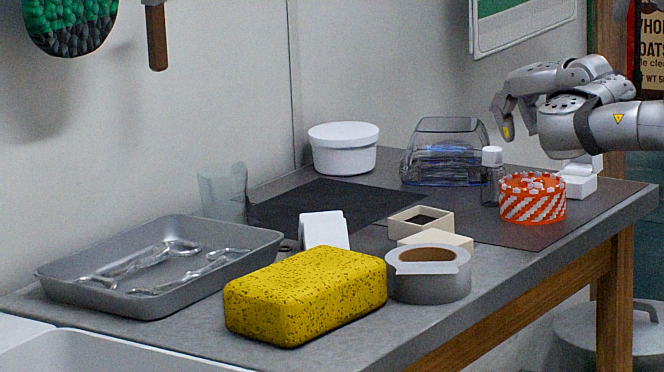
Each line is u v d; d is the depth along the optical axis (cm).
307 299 214.2
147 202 261.5
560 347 367.0
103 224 253.8
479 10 313.3
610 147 226.8
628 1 269.7
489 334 242.7
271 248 243.4
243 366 211.0
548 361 383.1
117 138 253.9
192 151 268.9
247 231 250.0
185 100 265.8
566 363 364.8
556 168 374.0
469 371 353.3
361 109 307.1
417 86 321.8
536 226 256.6
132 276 243.0
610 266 273.4
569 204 266.2
